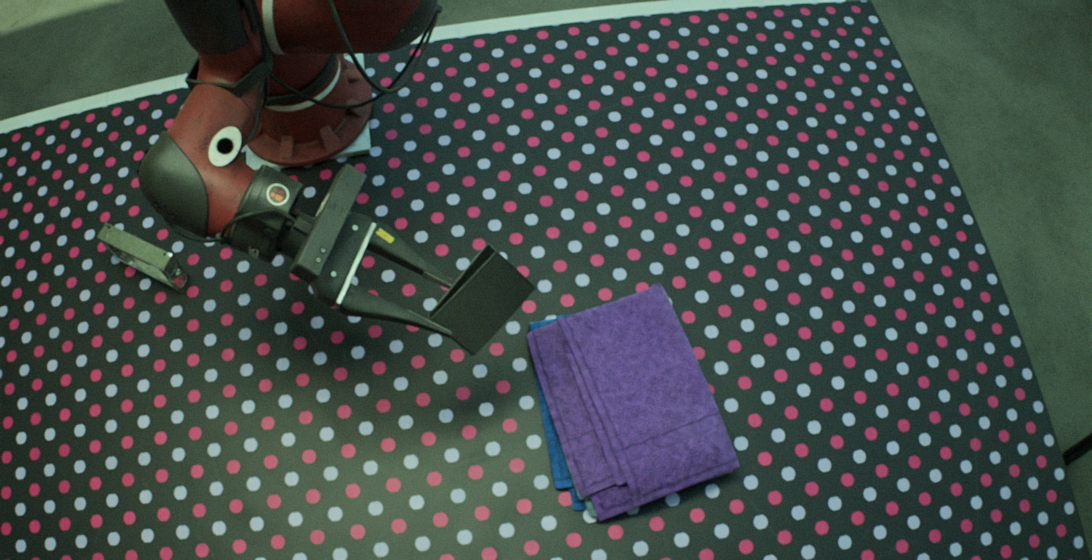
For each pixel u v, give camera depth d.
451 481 1.073
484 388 1.128
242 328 1.159
